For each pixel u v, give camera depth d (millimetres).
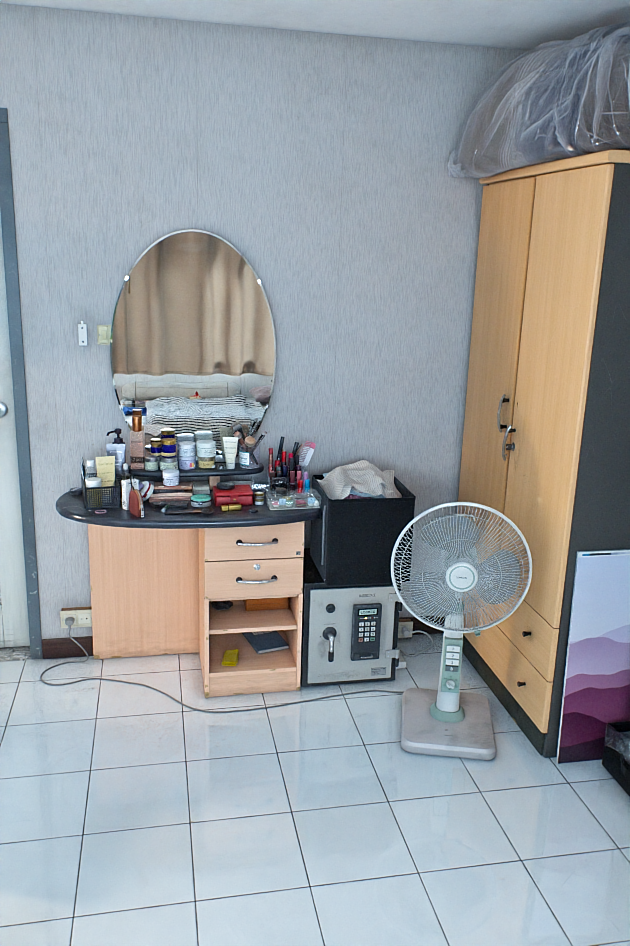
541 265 2679
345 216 3102
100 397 3097
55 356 3026
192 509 2874
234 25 2857
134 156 2902
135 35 2804
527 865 2292
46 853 2277
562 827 2448
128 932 2028
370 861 2286
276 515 2894
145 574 3269
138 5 2669
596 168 2341
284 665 3120
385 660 3184
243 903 2127
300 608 3046
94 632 3290
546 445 2671
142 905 2110
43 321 2986
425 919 2097
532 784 2640
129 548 3227
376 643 3134
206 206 2994
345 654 3142
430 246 3197
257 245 3065
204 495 2989
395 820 2451
